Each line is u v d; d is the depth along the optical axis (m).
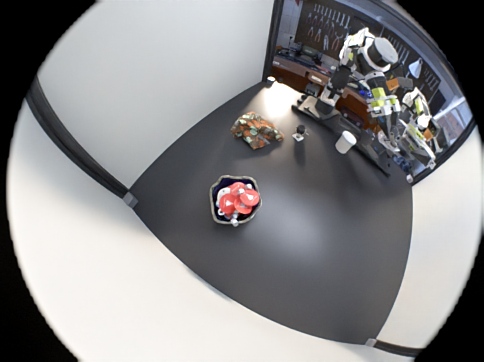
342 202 0.500
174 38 0.244
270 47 0.590
